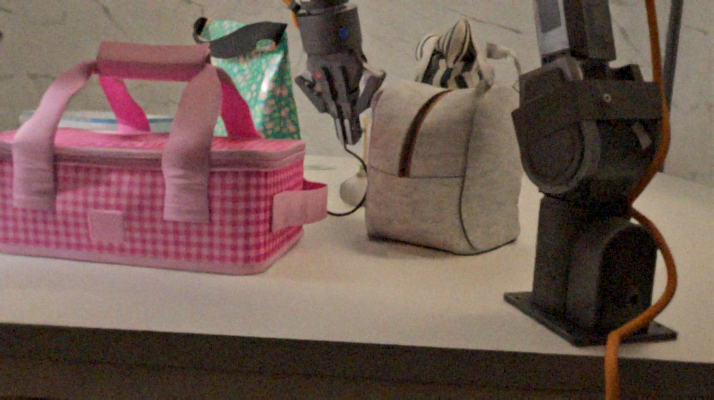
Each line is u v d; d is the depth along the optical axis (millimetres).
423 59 930
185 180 537
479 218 646
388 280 553
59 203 559
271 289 514
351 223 780
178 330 421
